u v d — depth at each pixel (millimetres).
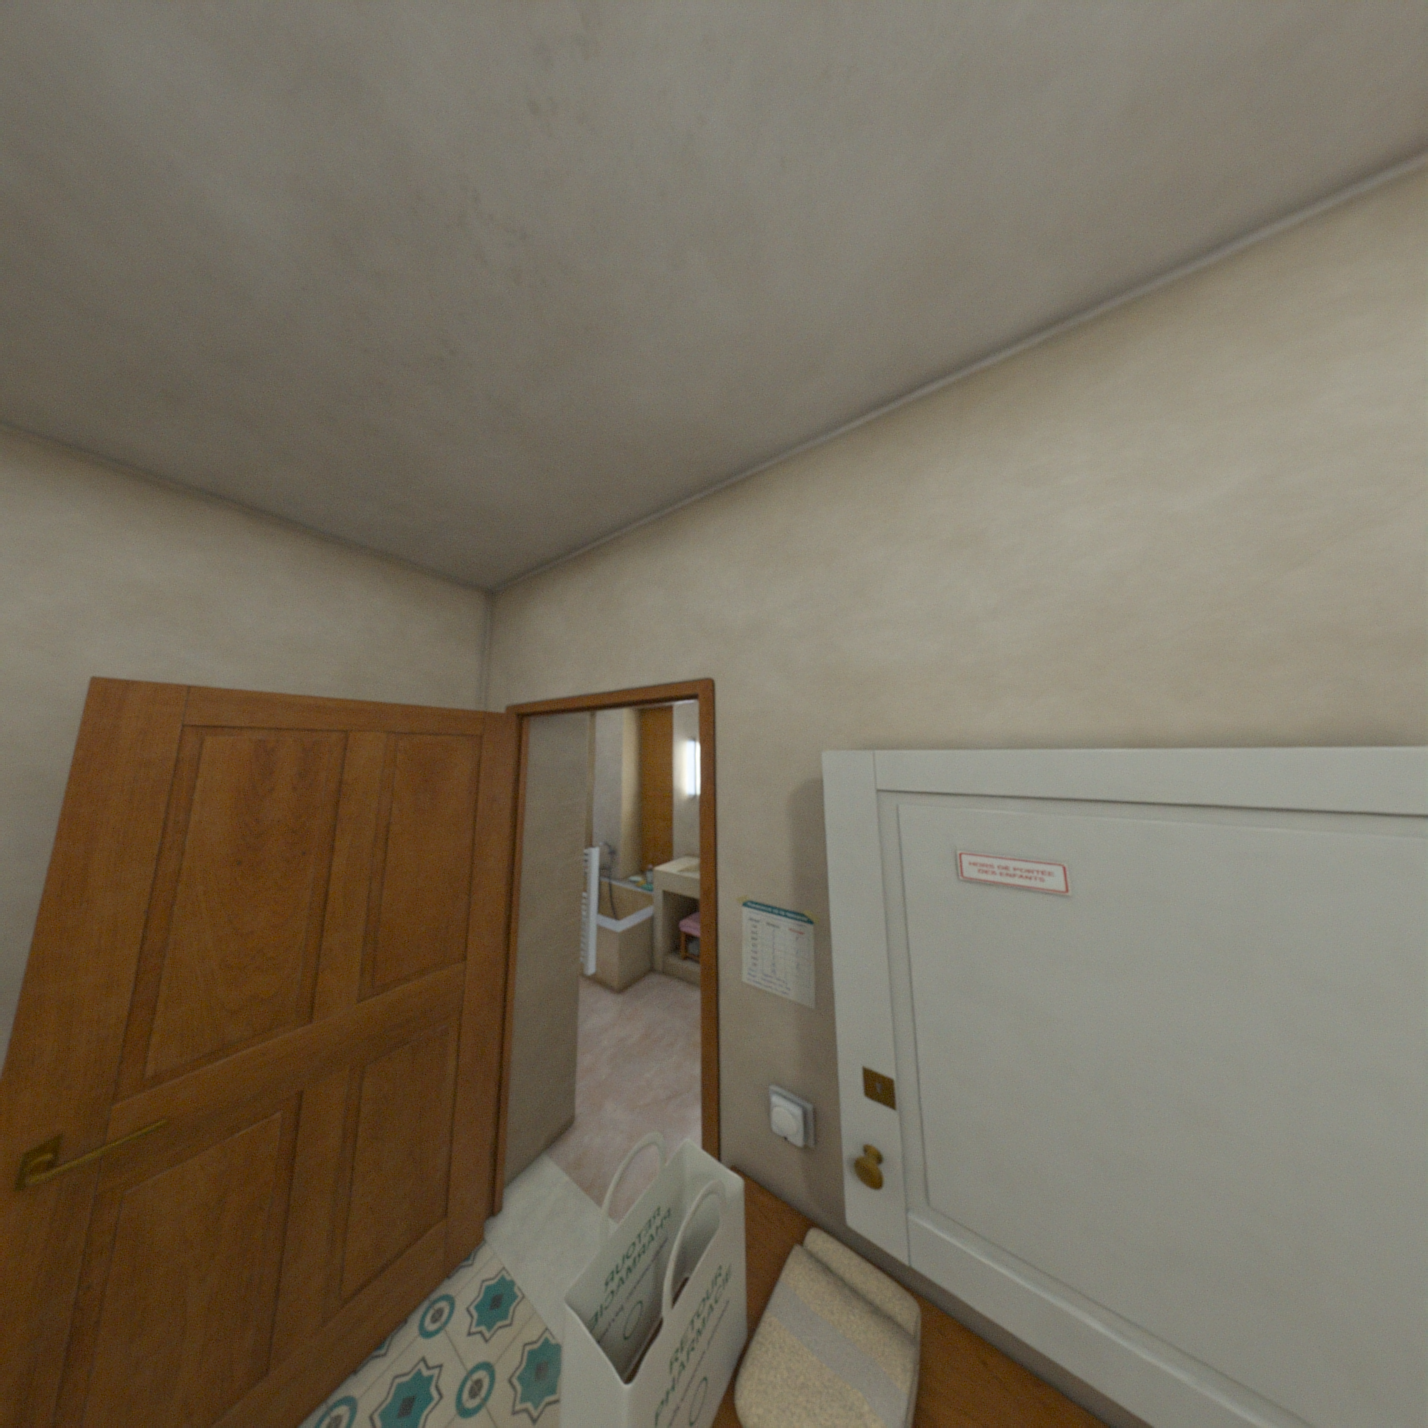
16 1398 596
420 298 563
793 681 791
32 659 784
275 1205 827
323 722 949
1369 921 287
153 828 739
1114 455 552
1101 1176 347
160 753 753
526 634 1395
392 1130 991
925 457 696
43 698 790
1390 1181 271
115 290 552
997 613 609
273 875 861
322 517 1081
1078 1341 342
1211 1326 306
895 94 390
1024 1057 384
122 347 629
